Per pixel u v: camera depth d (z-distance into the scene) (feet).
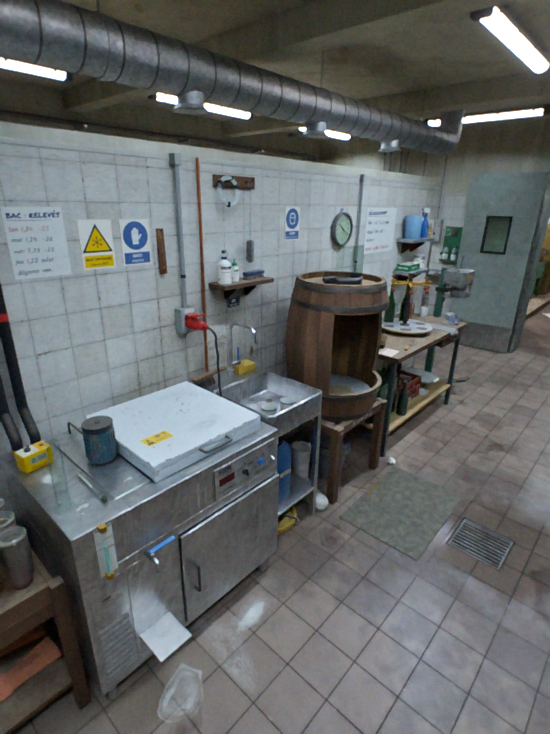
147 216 6.556
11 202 5.188
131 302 6.733
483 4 5.796
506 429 12.288
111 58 5.528
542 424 12.614
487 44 8.690
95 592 4.674
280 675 5.785
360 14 6.509
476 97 11.332
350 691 5.612
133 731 5.146
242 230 8.062
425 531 8.363
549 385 15.384
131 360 7.006
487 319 18.612
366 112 9.792
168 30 8.296
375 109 10.123
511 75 10.711
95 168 5.808
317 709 5.405
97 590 4.688
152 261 6.820
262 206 8.283
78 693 5.237
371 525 8.492
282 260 9.121
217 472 5.650
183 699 5.485
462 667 5.932
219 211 7.547
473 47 8.870
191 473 5.365
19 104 12.431
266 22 7.648
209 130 17.353
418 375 12.474
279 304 9.425
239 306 8.524
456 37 8.360
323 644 6.203
